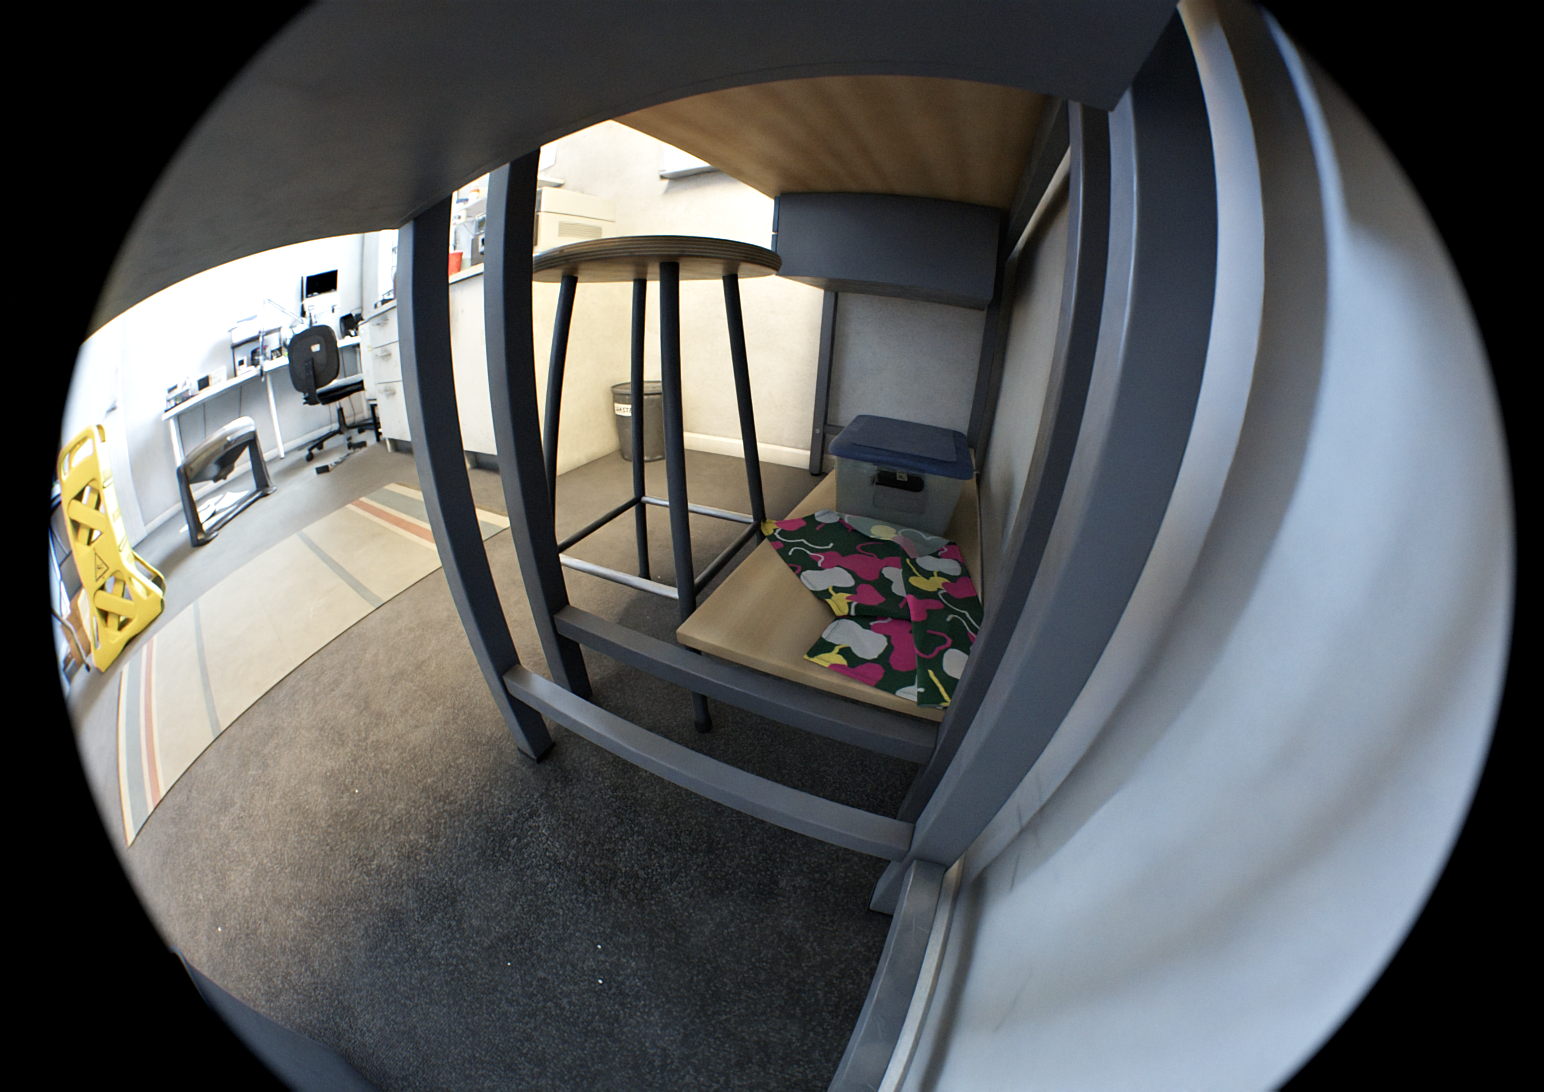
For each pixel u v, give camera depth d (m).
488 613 0.422
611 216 1.297
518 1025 0.217
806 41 0.084
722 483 1.482
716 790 0.372
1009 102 0.281
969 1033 0.165
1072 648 0.188
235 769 0.293
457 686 0.621
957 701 0.360
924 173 0.585
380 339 1.437
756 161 0.612
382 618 0.729
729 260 0.401
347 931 0.215
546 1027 0.227
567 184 1.423
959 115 0.347
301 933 0.166
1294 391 0.087
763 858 0.455
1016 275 1.075
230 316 1.115
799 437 1.631
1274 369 0.099
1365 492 0.052
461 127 0.104
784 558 0.654
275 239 0.104
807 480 1.555
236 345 1.238
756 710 0.457
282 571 0.794
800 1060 0.238
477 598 0.404
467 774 0.485
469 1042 0.174
